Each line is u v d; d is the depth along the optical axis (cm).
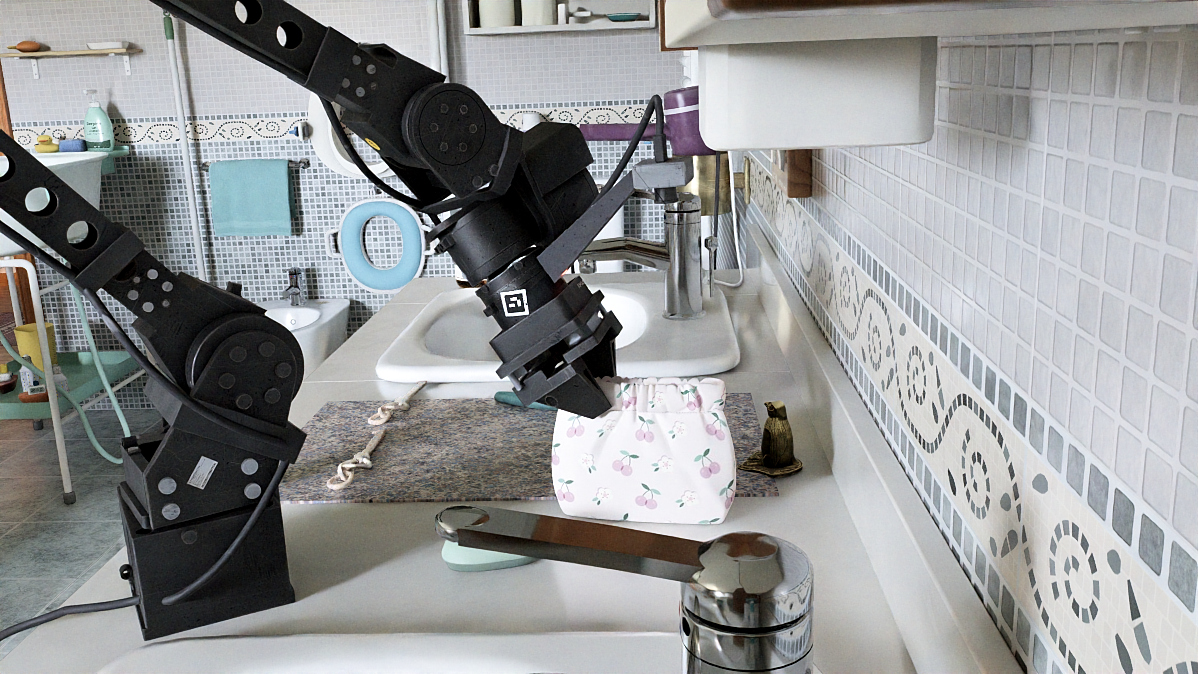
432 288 162.2
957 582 53.3
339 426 100.9
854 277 83.8
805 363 100.3
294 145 369.2
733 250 223.0
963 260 53.5
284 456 66.4
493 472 88.2
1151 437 33.3
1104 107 36.2
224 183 365.7
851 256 84.9
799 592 34.9
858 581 68.4
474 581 70.4
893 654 60.1
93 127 358.4
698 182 177.0
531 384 74.0
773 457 85.4
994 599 49.7
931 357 60.4
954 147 54.6
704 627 35.3
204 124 368.9
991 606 50.2
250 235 368.8
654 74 357.4
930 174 59.6
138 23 361.5
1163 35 31.9
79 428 377.2
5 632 65.6
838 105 38.6
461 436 96.9
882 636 61.9
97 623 66.9
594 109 361.2
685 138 176.3
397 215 367.9
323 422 102.2
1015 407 46.1
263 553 66.8
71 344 391.4
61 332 390.4
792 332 109.8
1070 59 39.0
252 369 64.9
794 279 121.8
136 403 395.9
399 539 77.0
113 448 355.6
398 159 73.5
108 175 375.0
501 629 64.3
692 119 175.2
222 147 370.6
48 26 363.2
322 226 375.8
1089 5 8.8
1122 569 35.6
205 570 65.3
